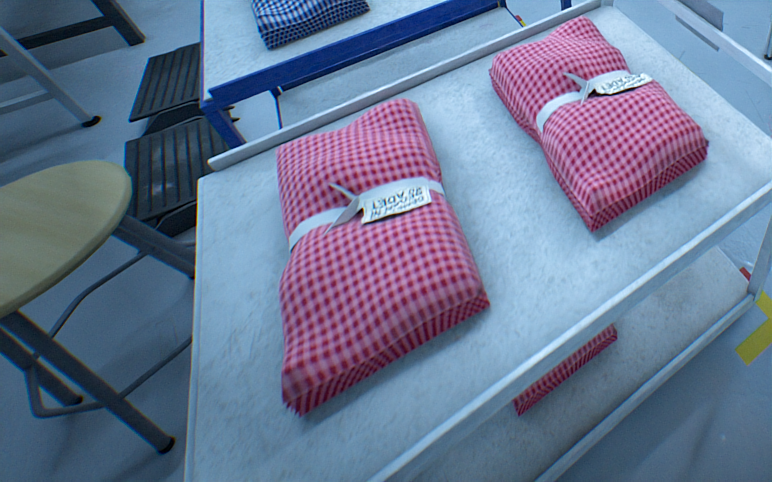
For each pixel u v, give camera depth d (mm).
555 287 694
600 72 905
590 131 774
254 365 636
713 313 1096
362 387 610
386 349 609
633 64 1051
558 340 619
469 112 964
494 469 908
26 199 959
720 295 1126
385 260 622
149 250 1223
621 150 767
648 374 1011
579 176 752
